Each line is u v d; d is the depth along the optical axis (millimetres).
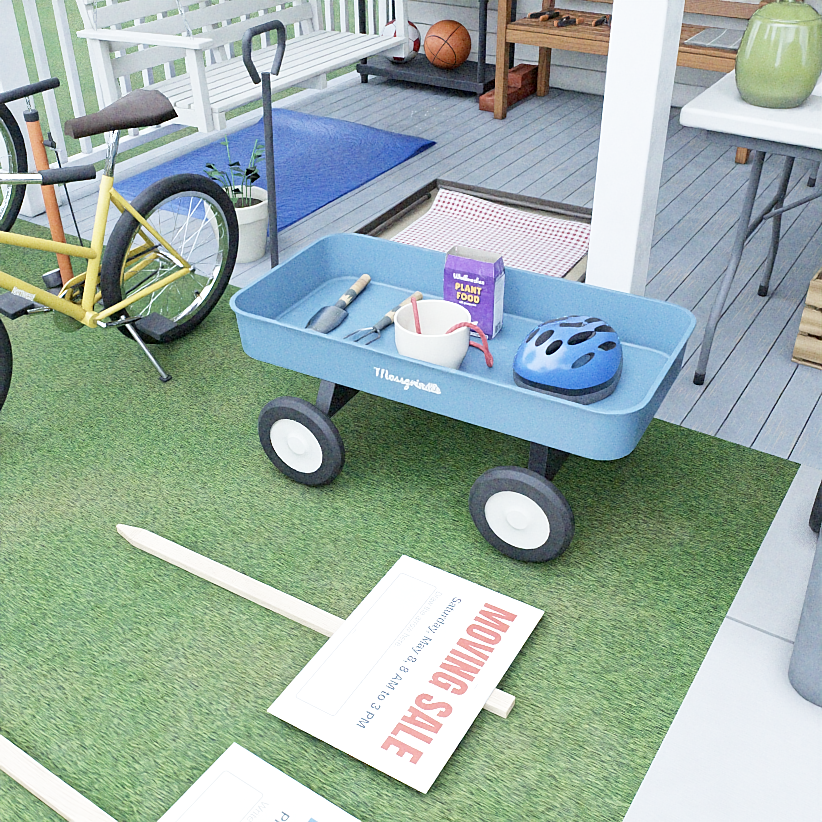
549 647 1801
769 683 1723
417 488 2202
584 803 1528
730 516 2109
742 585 1931
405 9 3927
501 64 4349
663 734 1635
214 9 3703
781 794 1536
